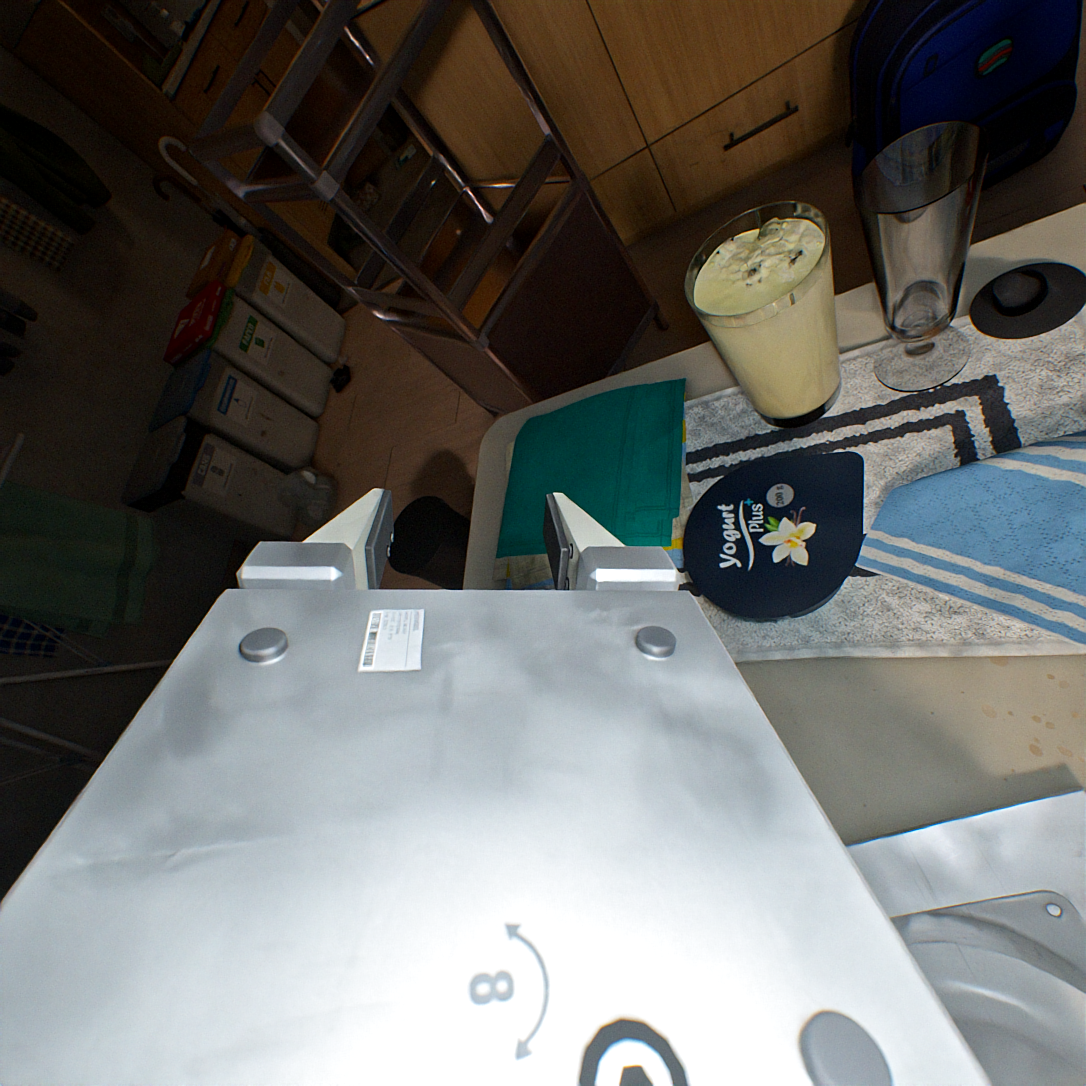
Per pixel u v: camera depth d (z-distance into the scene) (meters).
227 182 1.086
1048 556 0.301
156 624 2.067
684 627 0.088
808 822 0.059
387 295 1.194
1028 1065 0.171
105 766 0.058
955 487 0.329
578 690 0.074
